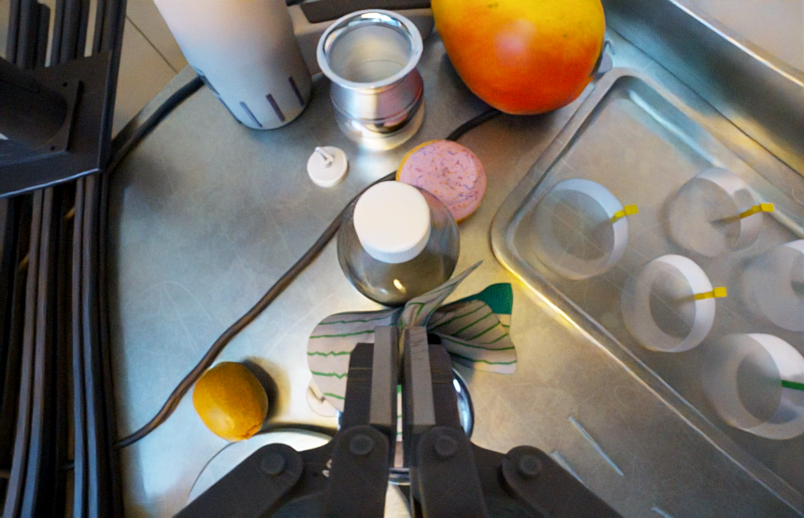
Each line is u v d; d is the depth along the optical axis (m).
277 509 0.065
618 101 0.300
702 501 0.228
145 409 0.256
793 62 0.247
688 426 0.241
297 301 0.273
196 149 0.305
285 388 0.259
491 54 0.225
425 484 0.070
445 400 0.095
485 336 0.256
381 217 0.145
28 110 0.256
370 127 0.255
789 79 0.242
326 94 0.312
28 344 0.250
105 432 0.244
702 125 0.270
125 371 0.263
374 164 0.295
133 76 0.932
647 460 0.237
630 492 0.232
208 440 0.250
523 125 0.300
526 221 0.277
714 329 0.253
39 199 0.280
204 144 0.306
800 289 0.257
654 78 0.310
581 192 0.281
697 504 0.228
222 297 0.275
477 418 0.251
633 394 0.249
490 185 0.289
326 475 0.074
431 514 0.064
